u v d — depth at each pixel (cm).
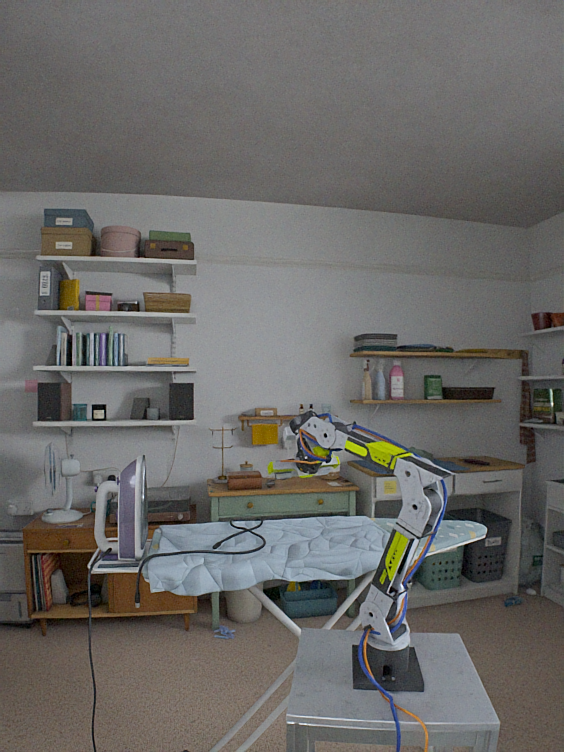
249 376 281.3
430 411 303.8
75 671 191.1
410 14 129.6
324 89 171.5
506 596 265.8
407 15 130.1
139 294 269.6
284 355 285.6
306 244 289.2
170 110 184.7
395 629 85.6
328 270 291.7
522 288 319.0
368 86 168.7
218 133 204.3
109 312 241.5
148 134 203.2
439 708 75.2
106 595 233.0
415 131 200.4
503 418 314.4
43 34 133.5
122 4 124.3
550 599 256.7
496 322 314.3
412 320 302.2
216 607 234.8
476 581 269.2
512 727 151.6
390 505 294.4
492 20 128.3
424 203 283.8
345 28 137.5
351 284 294.5
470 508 303.3
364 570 116.1
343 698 79.6
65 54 145.0
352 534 136.9
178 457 272.7
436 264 306.1
